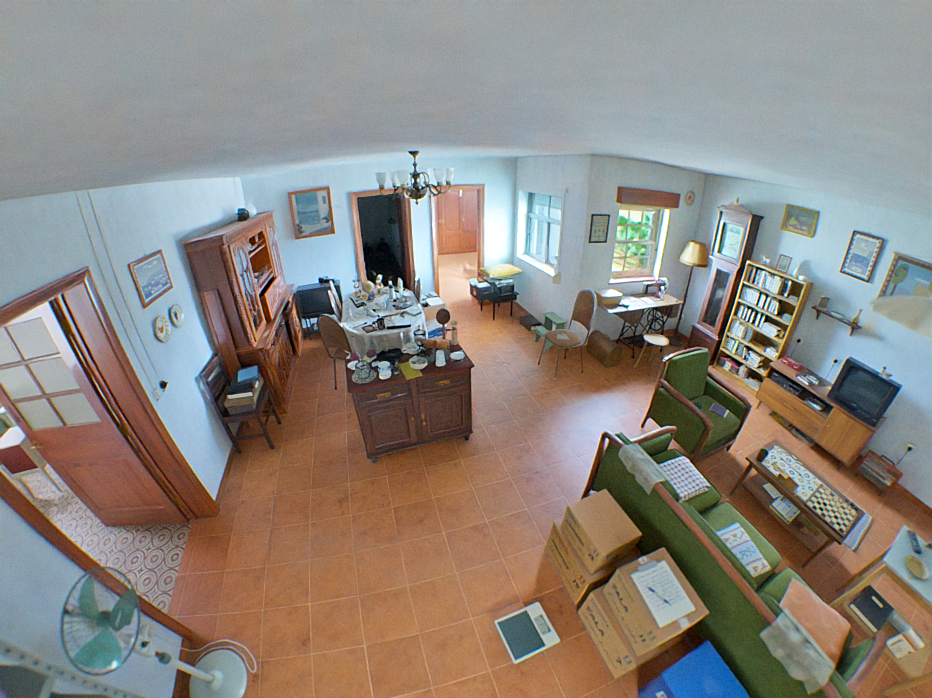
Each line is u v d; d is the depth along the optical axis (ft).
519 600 6.054
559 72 2.031
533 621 5.514
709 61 1.350
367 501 8.283
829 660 2.344
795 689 2.478
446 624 5.638
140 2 0.610
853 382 7.151
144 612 3.805
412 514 7.984
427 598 6.117
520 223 17.385
